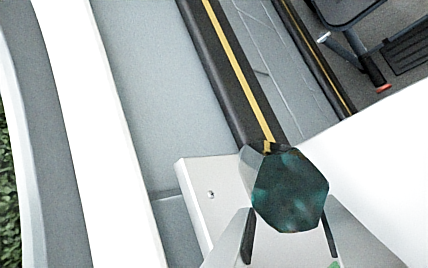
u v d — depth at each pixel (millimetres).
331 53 1172
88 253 281
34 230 281
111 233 249
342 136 343
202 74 418
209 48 420
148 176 257
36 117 314
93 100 272
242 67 471
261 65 610
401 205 305
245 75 463
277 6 964
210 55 414
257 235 253
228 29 513
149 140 280
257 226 260
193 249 250
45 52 365
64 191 294
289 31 934
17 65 332
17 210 3622
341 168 345
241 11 713
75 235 281
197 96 379
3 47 343
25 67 337
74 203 295
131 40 341
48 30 357
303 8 1256
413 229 300
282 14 951
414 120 296
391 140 309
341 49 821
